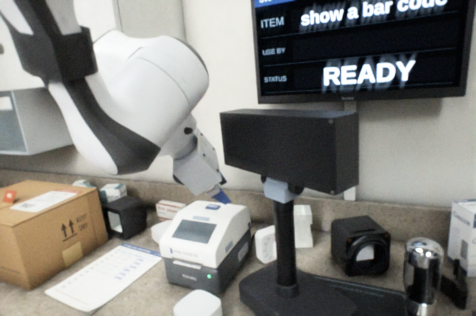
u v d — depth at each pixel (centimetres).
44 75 24.0
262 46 66.8
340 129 34.6
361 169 71.7
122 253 75.3
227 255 59.5
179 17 79.3
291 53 64.6
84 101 26.0
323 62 62.4
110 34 38.0
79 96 25.7
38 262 65.3
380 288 55.8
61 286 64.5
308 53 63.1
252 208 85.0
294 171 40.2
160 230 79.2
